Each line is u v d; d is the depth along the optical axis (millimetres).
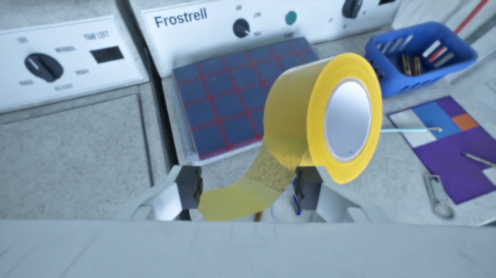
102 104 437
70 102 447
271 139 140
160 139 414
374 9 531
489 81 1355
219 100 383
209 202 113
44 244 56
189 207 103
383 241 55
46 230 61
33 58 364
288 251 53
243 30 443
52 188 359
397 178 389
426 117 448
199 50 464
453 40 449
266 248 54
